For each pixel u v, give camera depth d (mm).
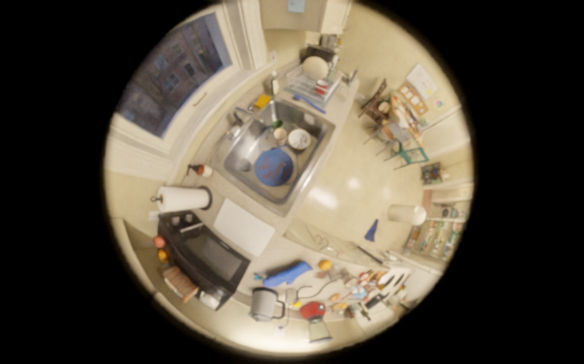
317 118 587
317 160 538
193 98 307
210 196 486
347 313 261
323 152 548
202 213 473
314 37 462
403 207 1062
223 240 452
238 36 183
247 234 458
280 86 640
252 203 497
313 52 493
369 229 1310
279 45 369
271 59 437
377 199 1411
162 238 176
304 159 729
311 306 316
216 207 485
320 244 675
